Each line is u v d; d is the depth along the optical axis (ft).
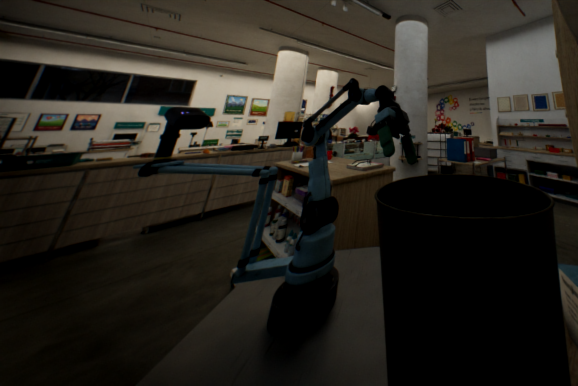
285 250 5.521
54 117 25.538
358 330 1.846
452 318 0.704
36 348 5.581
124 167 10.212
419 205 1.271
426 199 1.303
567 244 8.920
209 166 2.319
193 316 5.831
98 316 6.221
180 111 2.179
